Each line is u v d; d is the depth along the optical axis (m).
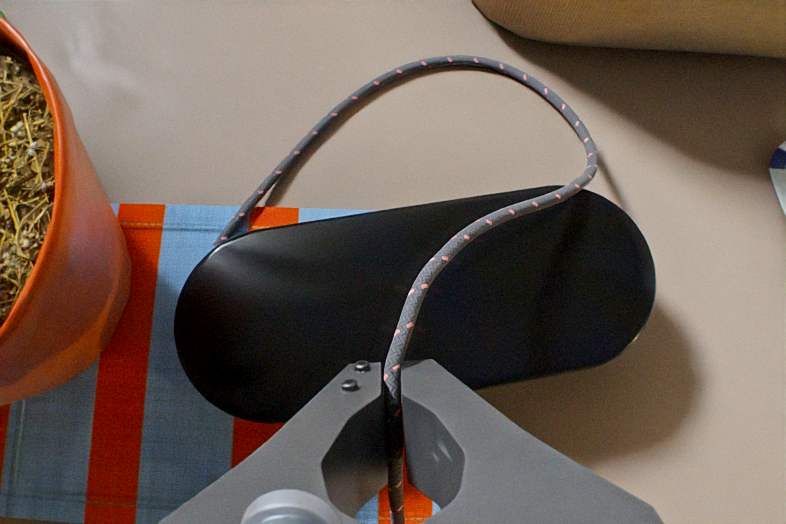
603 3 0.244
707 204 0.271
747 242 0.267
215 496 0.119
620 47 0.282
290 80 0.280
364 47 0.285
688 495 0.241
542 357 0.216
